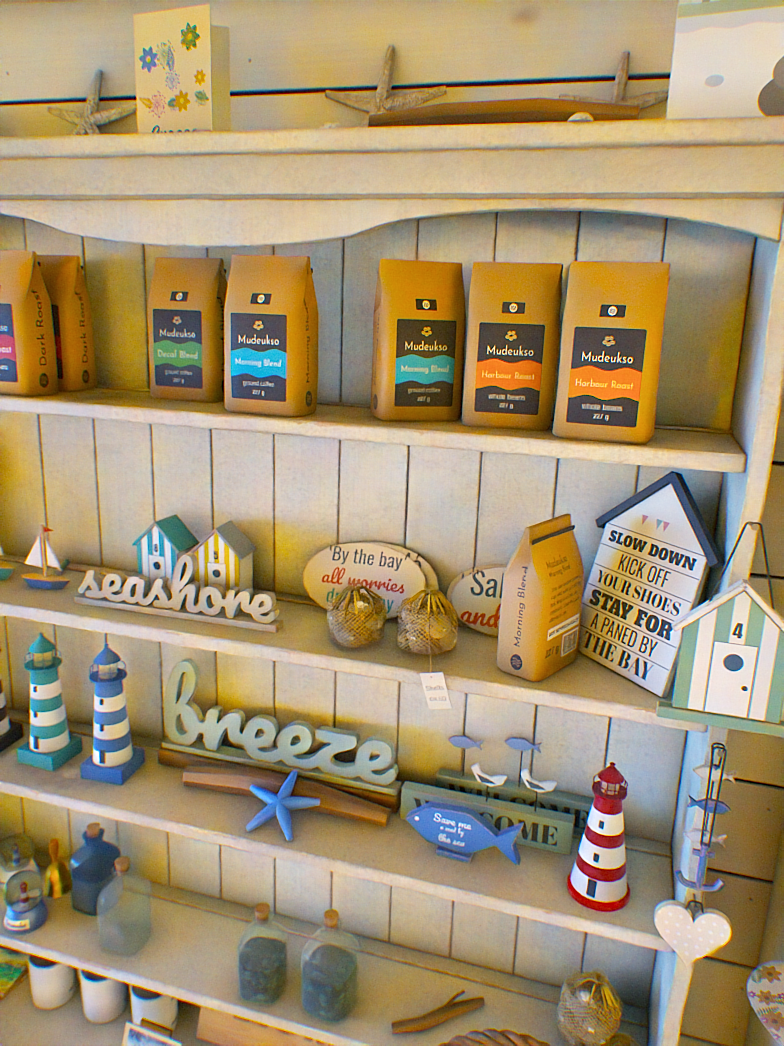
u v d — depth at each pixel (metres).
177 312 1.090
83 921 1.384
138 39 1.002
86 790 1.249
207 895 1.457
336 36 1.068
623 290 0.862
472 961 1.324
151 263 1.201
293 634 1.105
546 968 1.286
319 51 1.078
